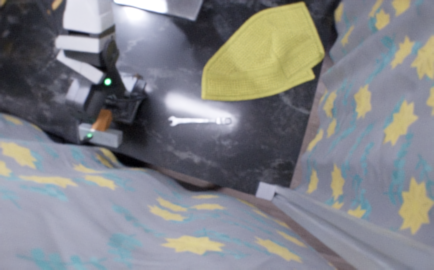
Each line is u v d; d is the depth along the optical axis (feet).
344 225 0.947
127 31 2.344
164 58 2.331
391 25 1.252
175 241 0.858
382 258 0.709
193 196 2.002
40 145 1.359
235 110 2.308
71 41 1.295
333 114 1.997
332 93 2.075
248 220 1.449
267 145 2.294
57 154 1.404
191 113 2.307
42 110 2.307
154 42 2.338
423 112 0.949
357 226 0.858
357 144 1.403
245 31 2.335
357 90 1.596
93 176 1.209
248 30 2.336
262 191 2.158
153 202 1.321
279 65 2.236
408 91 1.085
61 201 0.743
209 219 1.199
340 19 2.237
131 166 4.220
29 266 0.412
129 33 2.343
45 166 1.178
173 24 2.347
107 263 0.574
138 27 2.346
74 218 0.695
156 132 2.298
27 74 2.325
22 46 2.340
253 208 2.037
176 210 1.383
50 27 2.349
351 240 0.915
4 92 2.316
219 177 2.280
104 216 0.827
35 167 1.091
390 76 1.226
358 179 1.288
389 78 1.231
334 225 1.032
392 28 1.252
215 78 2.290
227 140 2.296
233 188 2.276
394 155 1.007
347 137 1.583
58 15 2.355
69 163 1.436
